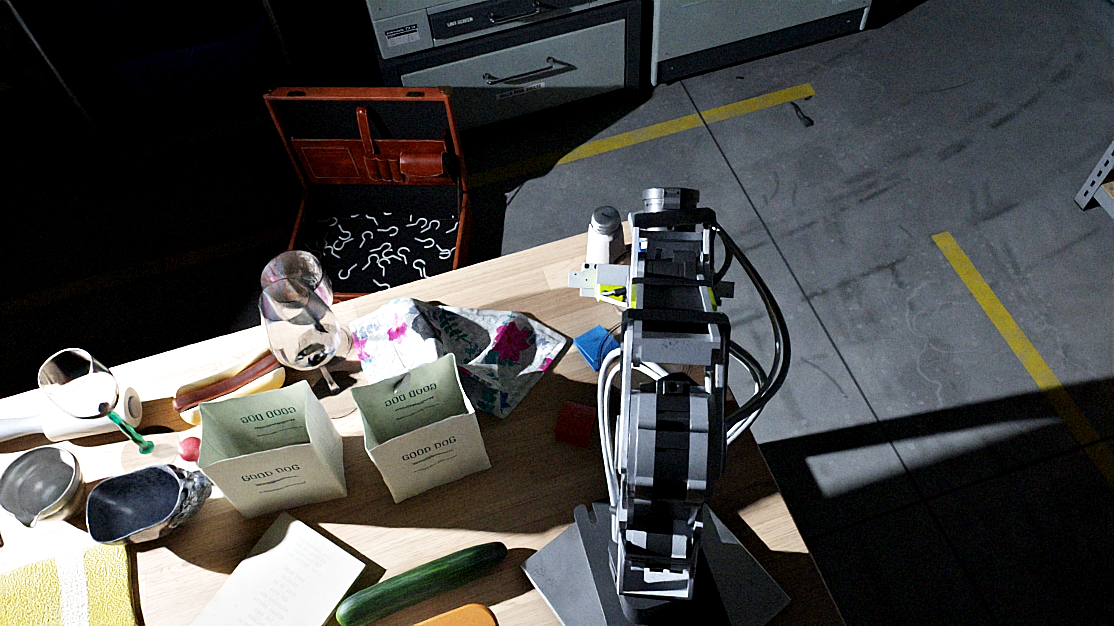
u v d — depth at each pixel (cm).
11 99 277.8
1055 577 182.8
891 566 185.5
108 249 242.7
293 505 107.8
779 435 202.9
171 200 251.5
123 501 106.1
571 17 234.6
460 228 227.7
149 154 261.9
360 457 111.4
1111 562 184.0
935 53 269.6
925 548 187.2
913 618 179.6
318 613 99.9
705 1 242.2
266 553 104.0
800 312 220.9
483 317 121.6
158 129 246.1
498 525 105.7
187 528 107.4
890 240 231.8
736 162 249.4
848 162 247.3
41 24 253.2
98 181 256.9
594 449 110.5
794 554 102.1
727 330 68.9
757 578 99.5
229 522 107.5
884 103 259.2
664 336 65.6
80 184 256.6
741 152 251.4
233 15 261.1
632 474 65.2
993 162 244.8
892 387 208.3
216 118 247.5
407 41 222.4
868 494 194.3
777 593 98.5
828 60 270.3
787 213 238.4
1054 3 279.2
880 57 269.9
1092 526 188.2
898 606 181.0
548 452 110.5
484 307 123.0
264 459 97.3
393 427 109.3
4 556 106.6
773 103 261.3
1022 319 216.8
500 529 105.4
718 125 257.6
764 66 270.2
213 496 109.5
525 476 108.9
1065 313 217.2
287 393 101.4
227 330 226.2
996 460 197.2
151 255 240.9
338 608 98.3
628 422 67.0
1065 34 271.3
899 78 264.5
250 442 108.7
